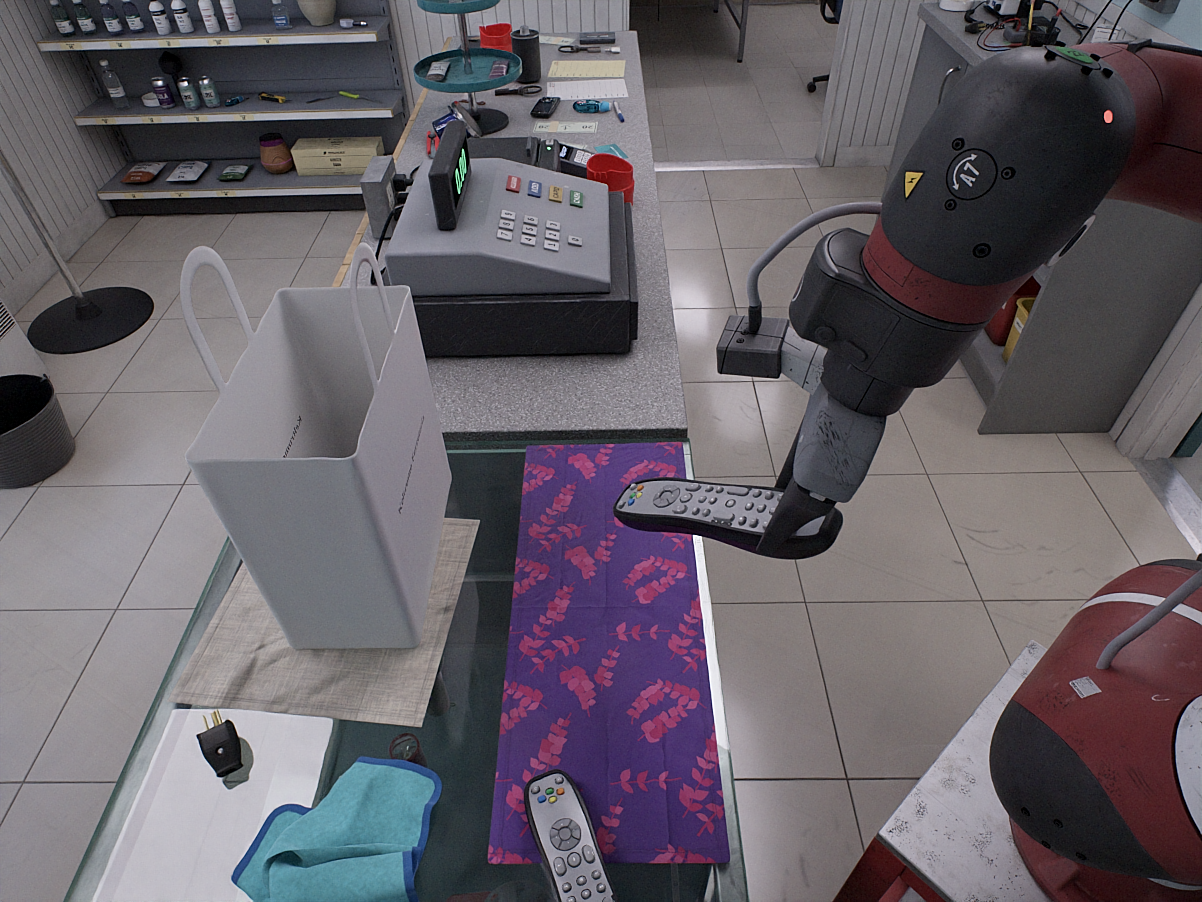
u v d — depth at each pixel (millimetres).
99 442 2505
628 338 1176
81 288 3208
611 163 1561
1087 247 1953
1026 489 2240
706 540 2136
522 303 1132
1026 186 354
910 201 392
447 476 990
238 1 3304
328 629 805
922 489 2252
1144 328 2126
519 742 750
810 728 1733
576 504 975
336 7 3317
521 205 1221
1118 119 344
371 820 693
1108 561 2045
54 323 2981
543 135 1845
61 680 1876
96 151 3594
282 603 772
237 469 637
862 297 434
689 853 673
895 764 1669
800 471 488
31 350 2641
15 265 3089
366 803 703
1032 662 953
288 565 728
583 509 968
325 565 728
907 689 1795
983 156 358
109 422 2577
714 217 3505
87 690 1854
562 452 1044
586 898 618
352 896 631
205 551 2159
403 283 1127
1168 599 503
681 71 4944
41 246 3234
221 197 3598
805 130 4195
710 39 5411
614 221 1301
